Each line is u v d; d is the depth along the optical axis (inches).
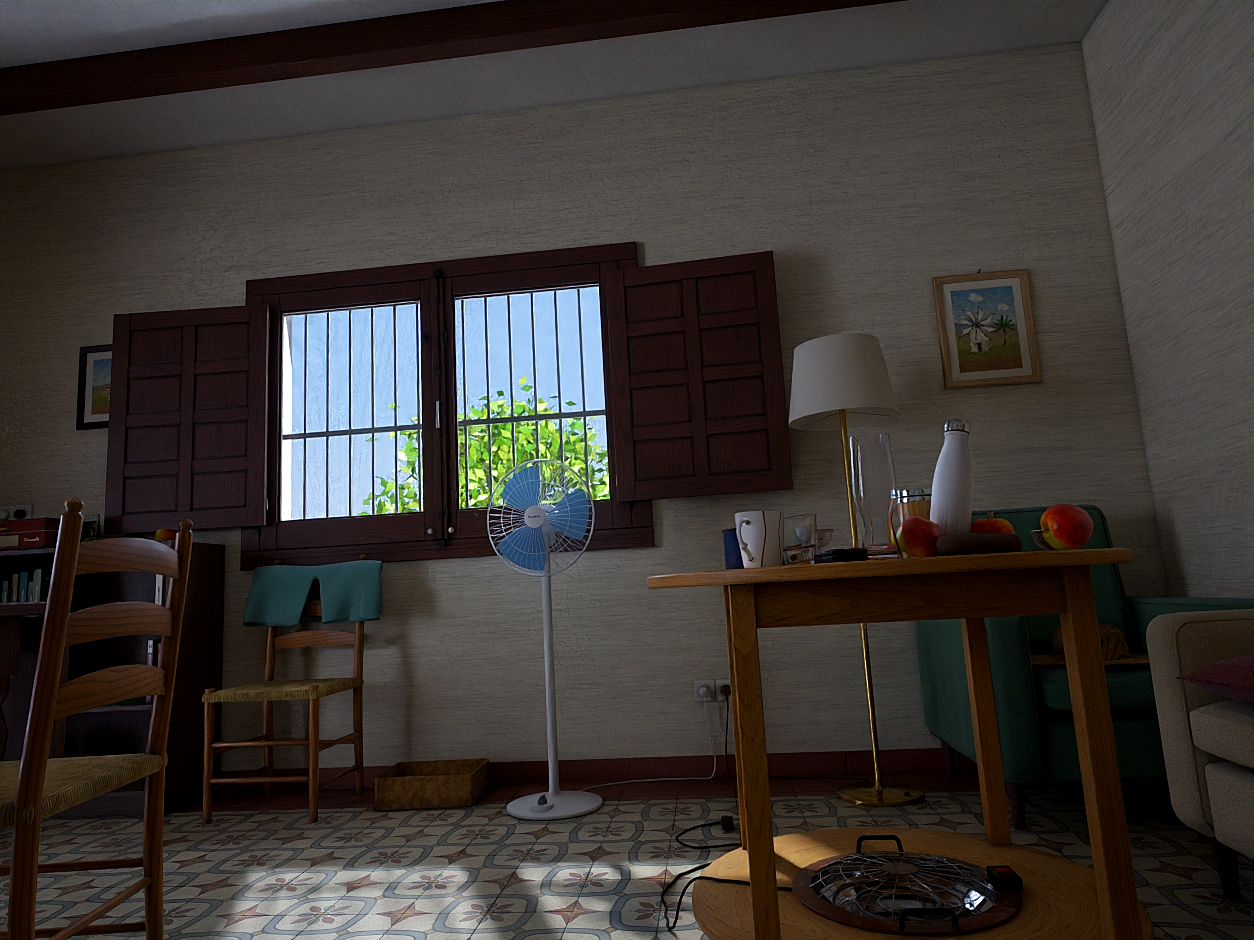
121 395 133.25
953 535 52.32
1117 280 121.92
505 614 125.07
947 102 129.14
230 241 140.30
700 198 131.53
